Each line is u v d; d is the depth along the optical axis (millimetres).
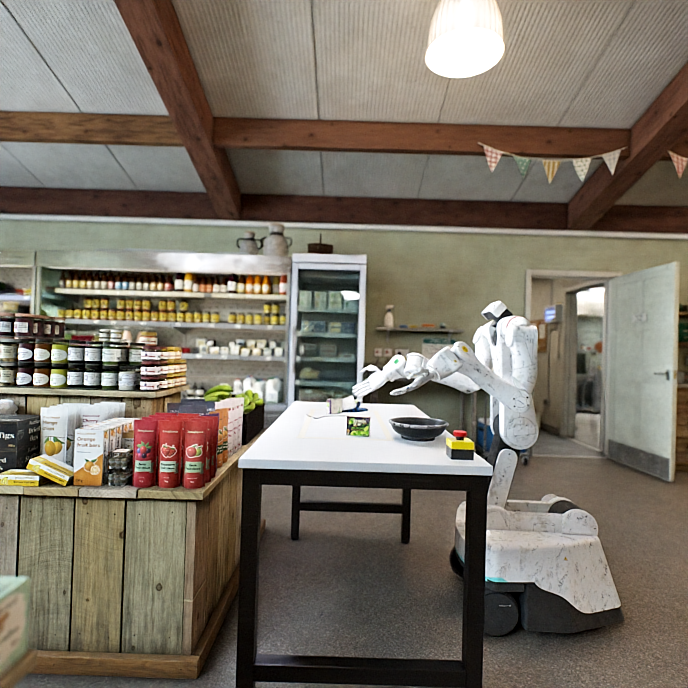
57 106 3988
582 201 4829
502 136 4035
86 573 1581
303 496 3500
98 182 5049
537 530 1962
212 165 4262
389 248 5221
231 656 1663
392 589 2168
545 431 6913
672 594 2202
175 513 1583
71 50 3441
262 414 2776
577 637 1840
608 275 5191
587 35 3196
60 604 1582
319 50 3376
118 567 1581
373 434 1738
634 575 2384
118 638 1578
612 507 3466
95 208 5169
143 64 3542
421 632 1841
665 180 4710
